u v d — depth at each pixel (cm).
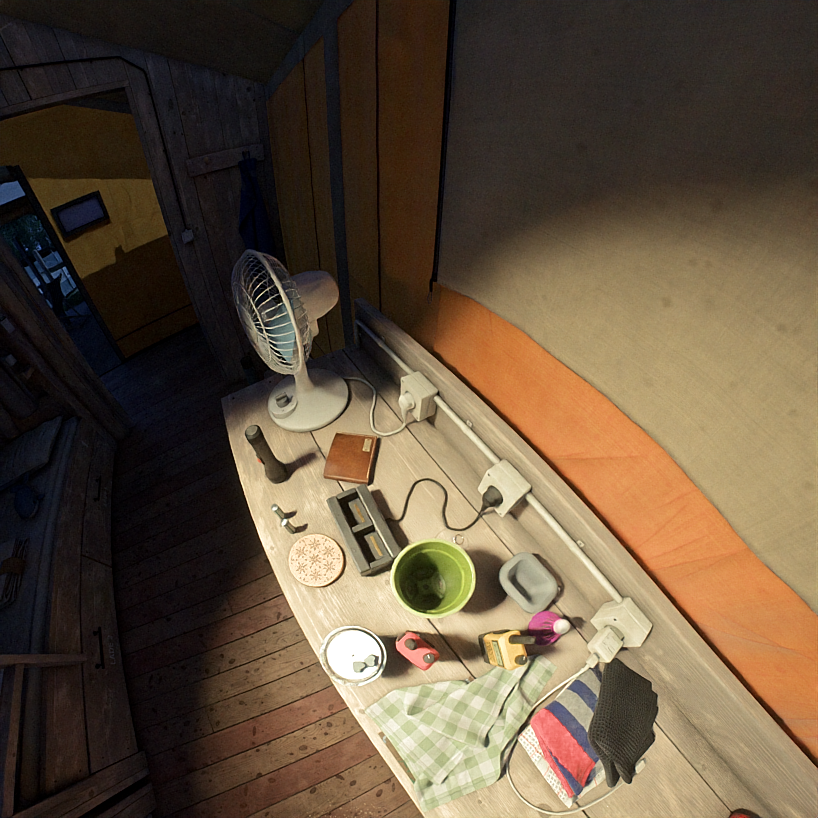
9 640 37.9
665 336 24.6
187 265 127.0
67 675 43.1
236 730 63.1
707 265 17.0
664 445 28.9
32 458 83.3
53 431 99.6
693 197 15.0
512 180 32.3
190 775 46.5
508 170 31.7
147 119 64.4
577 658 32.5
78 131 84.9
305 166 90.3
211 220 118.8
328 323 144.0
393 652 36.0
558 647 34.4
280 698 76.2
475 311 54.7
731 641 20.7
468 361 63.4
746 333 15.8
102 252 150.7
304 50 49.9
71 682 42.9
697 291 19.1
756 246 12.2
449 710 27.8
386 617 40.2
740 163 10.3
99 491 111.2
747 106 7.7
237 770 51.9
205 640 87.8
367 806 48.3
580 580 39.7
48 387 99.2
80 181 106.1
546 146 25.0
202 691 71.4
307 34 44.4
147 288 200.3
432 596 42.5
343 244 91.4
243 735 62.3
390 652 36.0
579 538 37.7
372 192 64.3
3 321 64.7
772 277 12.0
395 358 67.0
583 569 38.4
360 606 41.3
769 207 10.0
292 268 166.8
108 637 69.5
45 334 87.8
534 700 28.2
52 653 43.0
